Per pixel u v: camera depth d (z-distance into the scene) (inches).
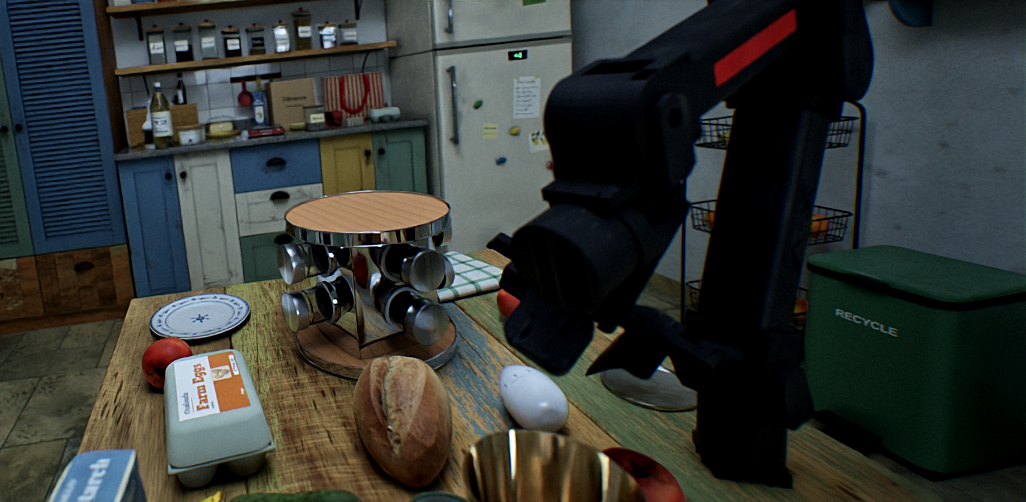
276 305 36.19
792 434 19.63
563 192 13.50
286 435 22.71
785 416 16.39
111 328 105.58
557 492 12.94
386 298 26.80
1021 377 49.54
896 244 62.15
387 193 32.75
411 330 24.84
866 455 54.58
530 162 103.43
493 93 100.79
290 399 25.27
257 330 32.78
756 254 16.90
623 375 24.13
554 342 14.07
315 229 26.55
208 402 21.06
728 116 74.61
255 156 103.33
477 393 24.21
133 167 101.28
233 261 105.74
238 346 31.00
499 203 103.94
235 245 105.34
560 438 12.82
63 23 99.65
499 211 104.17
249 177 103.77
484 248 104.91
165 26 119.42
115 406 26.24
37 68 100.44
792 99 16.61
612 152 12.97
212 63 112.29
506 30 99.39
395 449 19.03
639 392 22.82
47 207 104.18
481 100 100.29
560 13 99.98
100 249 105.89
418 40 106.46
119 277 107.04
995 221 53.77
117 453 13.93
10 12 98.37
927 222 59.13
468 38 98.87
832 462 18.15
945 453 49.94
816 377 59.71
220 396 21.39
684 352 14.78
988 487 49.21
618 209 12.88
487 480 13.04
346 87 115.16
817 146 16.79
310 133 102.01
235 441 19.86
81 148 103.17
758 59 14.67
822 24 15.88
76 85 101.62
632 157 12.67
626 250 12.46
